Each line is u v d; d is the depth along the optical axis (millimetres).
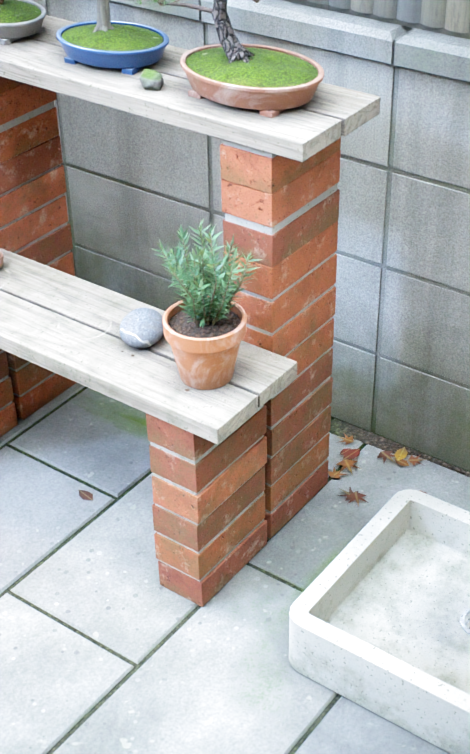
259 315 1943
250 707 1889
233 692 1914
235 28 2147
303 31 2064
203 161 2371
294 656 1927
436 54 1932
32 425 2511
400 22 1999
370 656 1821
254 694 1910
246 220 1861
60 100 2531
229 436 1946
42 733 1854
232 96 1780
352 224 2223
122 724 1866
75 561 2166
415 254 2170
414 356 2289
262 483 2102
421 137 2043
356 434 2455
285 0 2114
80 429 2489
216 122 1784
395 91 2033
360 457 2399
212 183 2390
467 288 2137
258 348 1974
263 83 1768
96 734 1851
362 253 2243
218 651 1985
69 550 2190
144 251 2603
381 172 2127
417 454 2401
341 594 1996
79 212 2670
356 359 2382
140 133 2437
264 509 2142
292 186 1842
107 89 1888
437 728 1794
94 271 2737
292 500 2225
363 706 1879
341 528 2228
